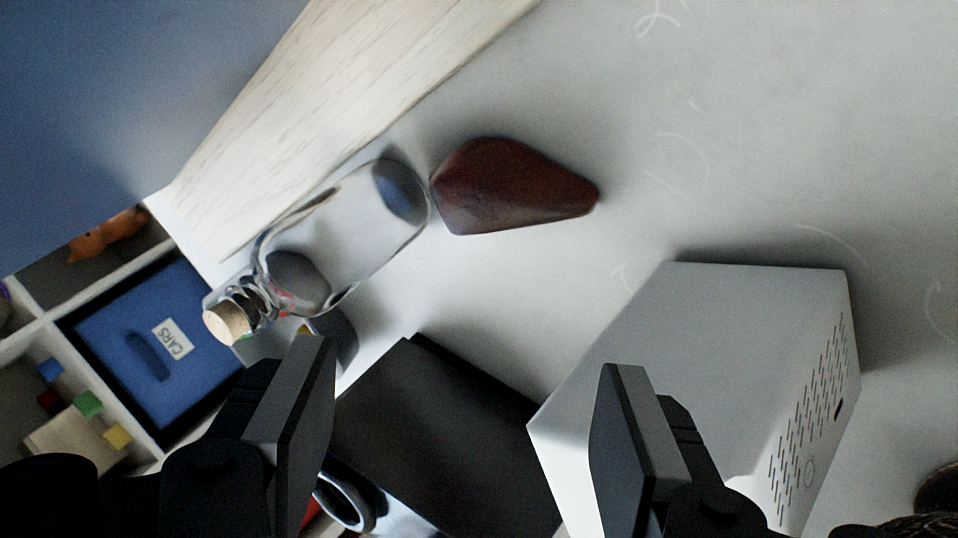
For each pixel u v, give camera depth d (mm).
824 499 281
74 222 351
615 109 242
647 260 268
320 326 403
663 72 225
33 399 1686
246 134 348
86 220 364
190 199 418
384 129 302
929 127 190
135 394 1505
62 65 185
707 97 221
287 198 358
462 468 327
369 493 328
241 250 452
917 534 197
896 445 248
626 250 272
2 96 179
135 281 1795
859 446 258
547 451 205
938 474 241
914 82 186
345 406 346
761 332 209
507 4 225
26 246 333
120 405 1451
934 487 243
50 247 367
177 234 493
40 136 219
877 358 235
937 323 217
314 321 401
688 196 243
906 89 188
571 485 208
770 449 179
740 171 228
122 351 1515
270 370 129
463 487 320
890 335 228
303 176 340
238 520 87
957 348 217
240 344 482
